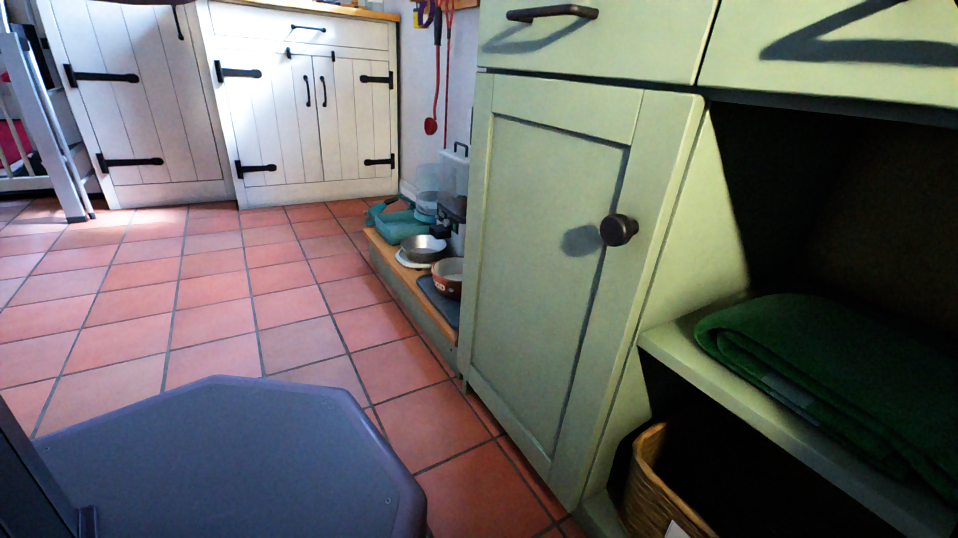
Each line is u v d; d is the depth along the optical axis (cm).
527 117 52.8
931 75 22.0
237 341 103.8
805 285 60.9
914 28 22.2
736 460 69.3
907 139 51.4
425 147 188.9
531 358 63.6
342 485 45.3
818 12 25.7
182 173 184.0
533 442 66.2
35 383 86.6
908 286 53.8
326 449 49.3
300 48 172.7
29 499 30.3
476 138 64.8
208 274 133.1
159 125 172.5
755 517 60.3
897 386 33.6
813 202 57.2
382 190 220.9
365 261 150.5
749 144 40.8
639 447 53.5
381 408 87.5
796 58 27.1
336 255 152.7
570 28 43.8
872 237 56.1
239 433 50.4
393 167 218.1
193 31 165.2
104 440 48.2
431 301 103.4
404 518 42.6
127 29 155.3
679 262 43.8
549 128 50.6
